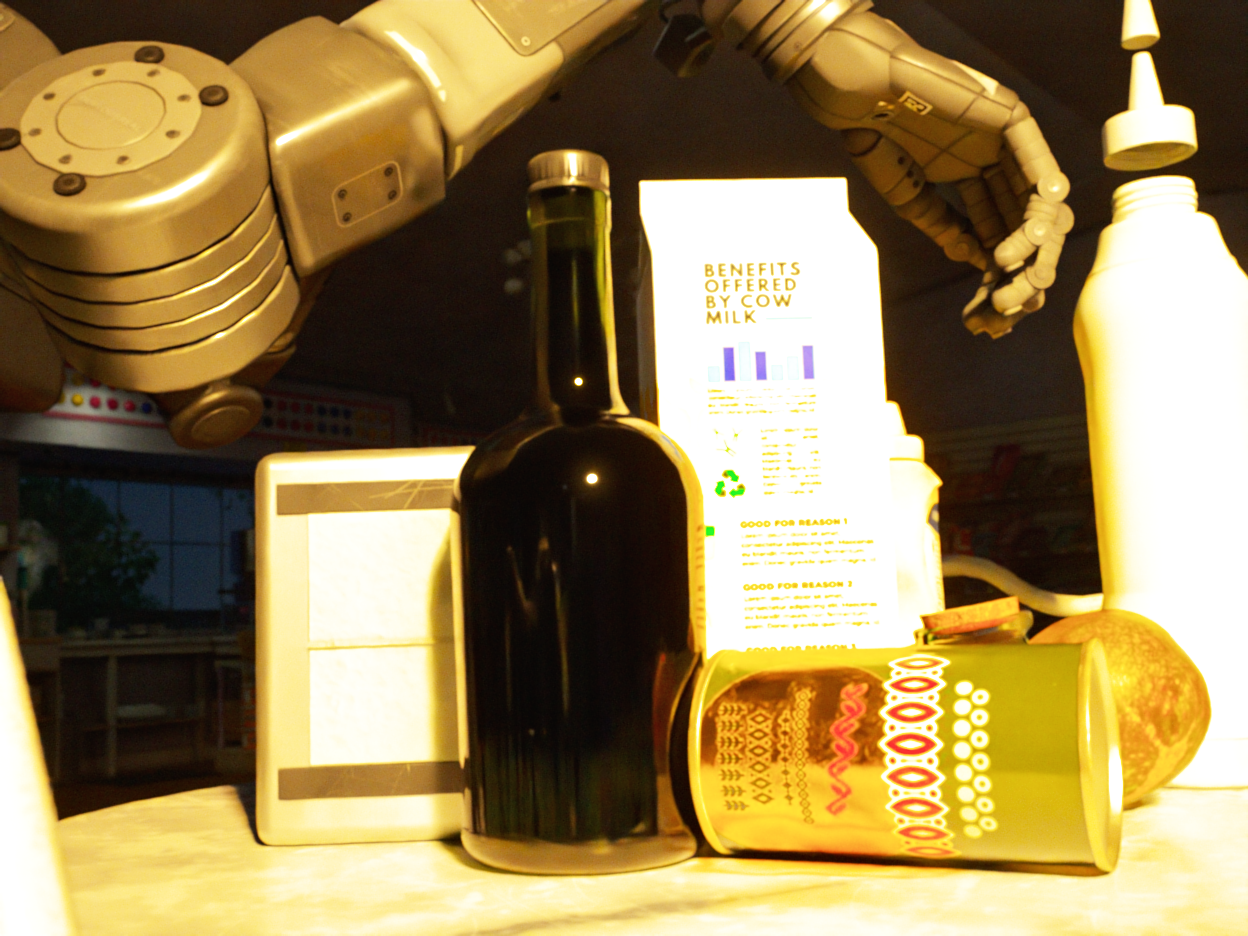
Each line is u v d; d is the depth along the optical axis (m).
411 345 8.864
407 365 9.259
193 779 8.064
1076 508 8.621
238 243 0.451
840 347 0.517
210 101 0.446
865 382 0.516
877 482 0.512
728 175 7.028
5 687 0.182
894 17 5.718
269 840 0.499
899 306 9.540
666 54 0.705
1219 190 8.198
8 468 7.979
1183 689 0.498
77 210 0.417
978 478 8.813
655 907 0.370
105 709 8.485
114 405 8.016
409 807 0.498
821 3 0.588
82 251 0.426
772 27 0.595
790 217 0.560
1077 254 8.738
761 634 0.502
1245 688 0.560
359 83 0.473
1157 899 0.357
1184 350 0.581
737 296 0.517
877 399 0.516
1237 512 0.574
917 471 0.692
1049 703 0.381
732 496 0.508
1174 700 0.495
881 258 8.656
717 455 0.509
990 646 0.412
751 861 0.436
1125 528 0.591
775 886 0.393
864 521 0.510
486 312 8.475
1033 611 8.349
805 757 0.408
